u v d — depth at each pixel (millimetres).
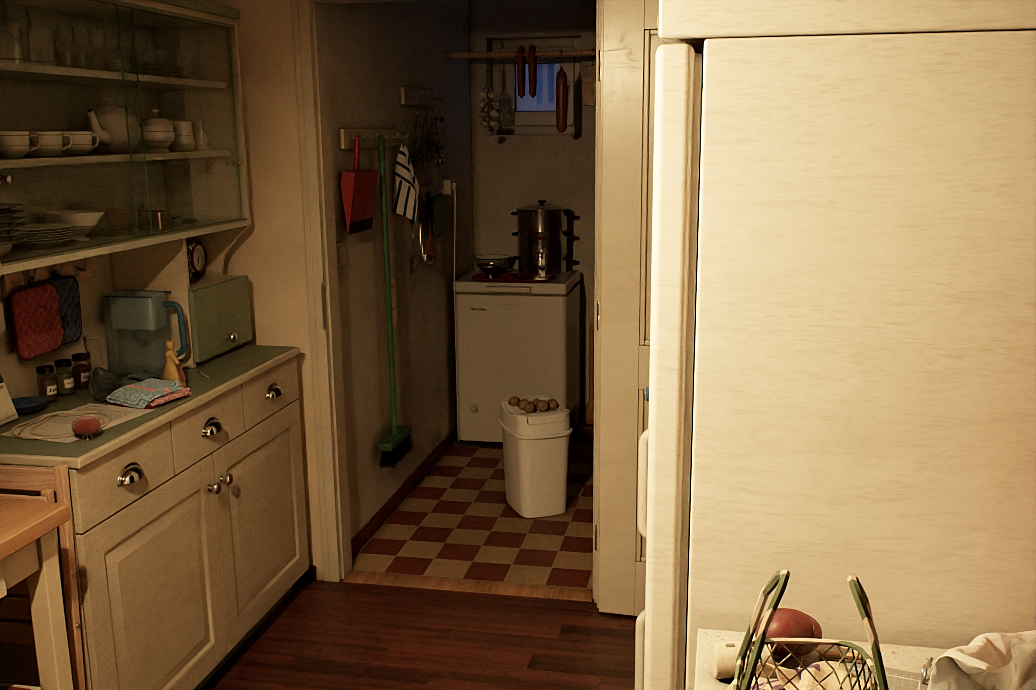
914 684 1309
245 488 3021
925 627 1433
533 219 5064
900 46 1276
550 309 4896
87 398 2701
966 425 1361
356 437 3804
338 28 3494
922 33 1271
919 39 1270
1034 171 1277
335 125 3497
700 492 1453
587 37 5152
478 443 5182
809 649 1354
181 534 2665
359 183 3553
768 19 1299
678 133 1351
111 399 2631
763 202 1349
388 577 3624
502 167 5381
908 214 1317
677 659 1528
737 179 1349
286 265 3378
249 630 3077
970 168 1291
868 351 1365
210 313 3086
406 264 4336
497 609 3381
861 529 1420
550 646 3135
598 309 3161
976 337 1334
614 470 3218
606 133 2998
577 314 5264
